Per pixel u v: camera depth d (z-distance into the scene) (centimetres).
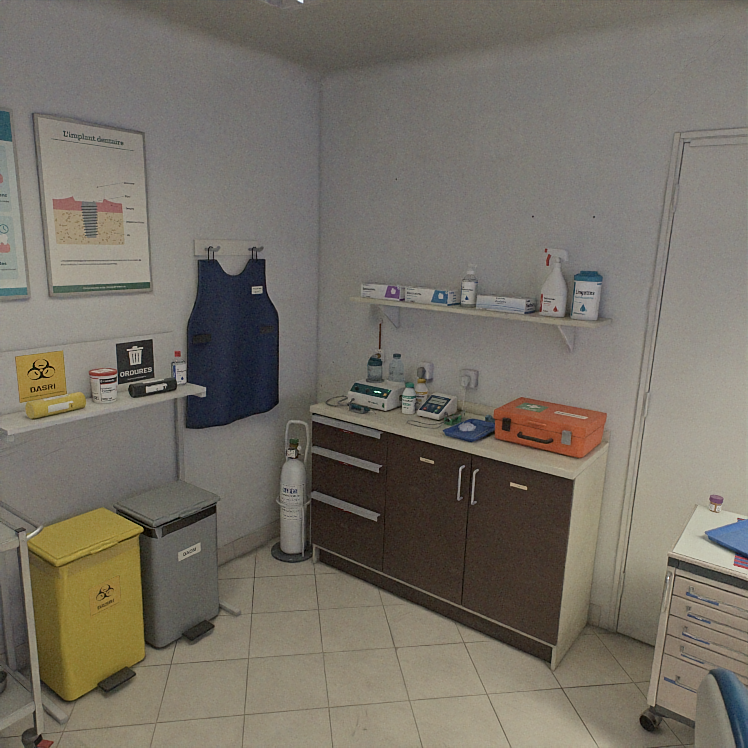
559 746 211.9
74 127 222.8
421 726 218.1
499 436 257.1
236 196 287.9
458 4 216.1
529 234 267.5
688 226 231.2
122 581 231.4
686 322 236.8
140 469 269.6
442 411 282.9
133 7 230.0
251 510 329.5
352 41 261.2
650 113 232.7
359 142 312.0
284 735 212.3
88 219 232.1
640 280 244.0
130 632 238.1
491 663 251.3
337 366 345.0
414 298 287.3
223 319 287.5
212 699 227.3
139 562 236.7
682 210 231.5
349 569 312.1
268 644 258.1
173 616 253.9
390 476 279.5
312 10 226.7
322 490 306.7
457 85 276.1
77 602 217.8
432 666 248.3
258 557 325.9
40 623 224.9
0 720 183.6
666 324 241.1
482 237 280.7
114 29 230.4
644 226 240.0
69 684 221.4
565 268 260.7
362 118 308.6
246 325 300.2
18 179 210.8
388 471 279.7
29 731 195.1
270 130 298.2
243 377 304.3
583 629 275.4
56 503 241.4
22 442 227.1
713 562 181.4
